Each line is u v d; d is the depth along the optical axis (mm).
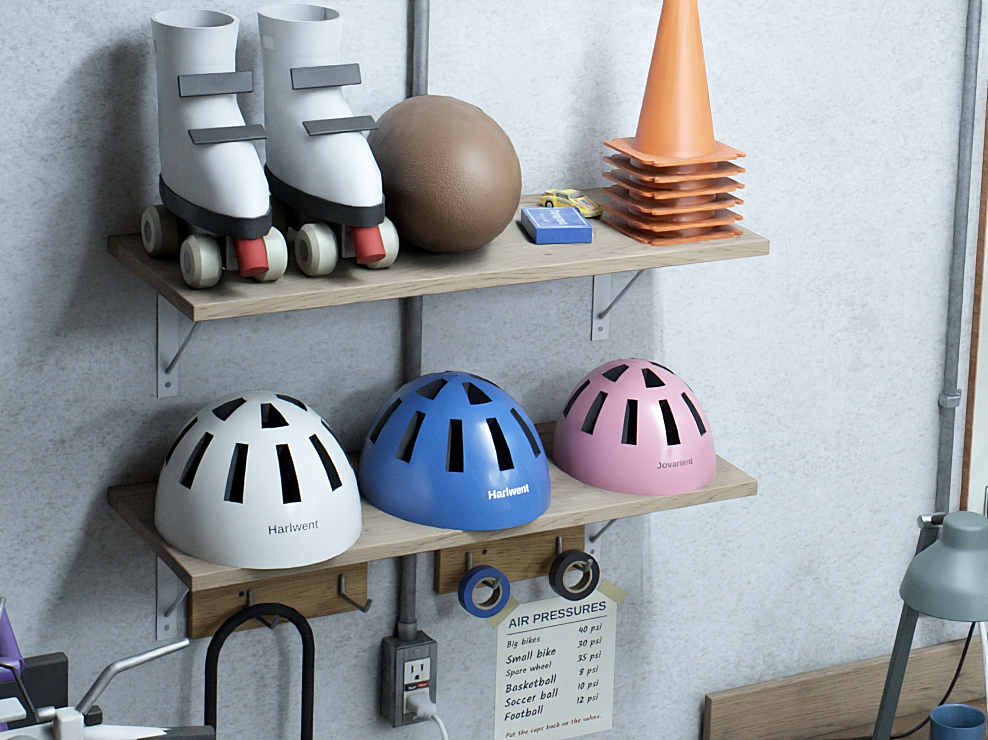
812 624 3708
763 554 3639
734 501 3596
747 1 3452
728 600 3623
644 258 3103
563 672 3502
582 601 3496
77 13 2986
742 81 3472
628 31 3367
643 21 3376
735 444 3579
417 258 3033
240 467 3139
